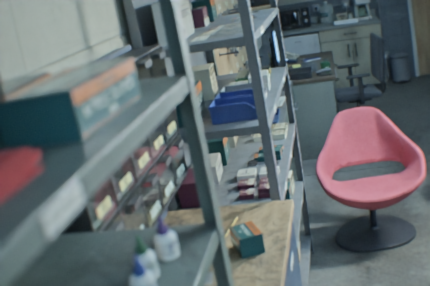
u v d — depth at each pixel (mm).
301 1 7566
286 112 3922
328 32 7052
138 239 999
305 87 5015
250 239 1799
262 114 2128
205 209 1198
